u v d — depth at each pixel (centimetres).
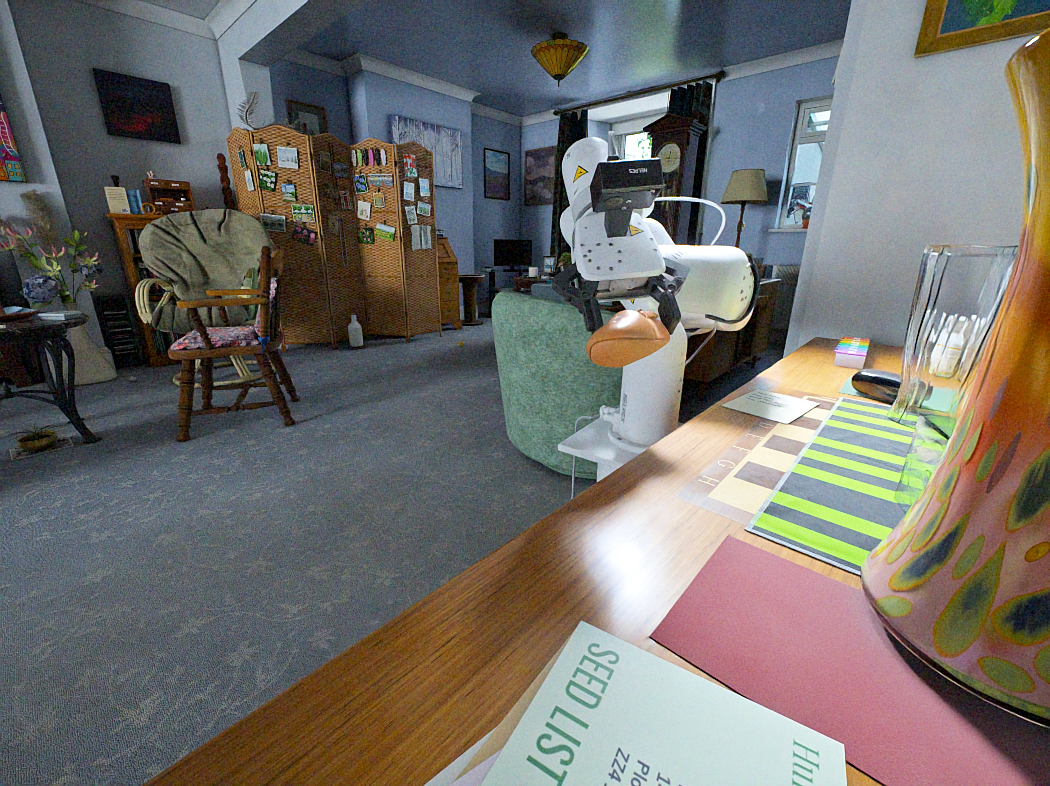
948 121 96.1
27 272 288.6
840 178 110.5
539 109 561.1
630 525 33.2
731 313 62.1
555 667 20.6
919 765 17.9
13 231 273.8
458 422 243.5
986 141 93.0
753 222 442.6
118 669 101.5
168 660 103.8
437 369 345.4
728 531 32.6
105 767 82.6
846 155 108.8
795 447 46.3
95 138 318.6
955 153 96.4
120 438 219.9
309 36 299.2
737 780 16.3
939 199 99.6
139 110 329.9
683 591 26.9
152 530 150.3
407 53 399.1
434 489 177.0
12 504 164.3
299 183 361.3
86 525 152.6
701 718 18.5
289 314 386.9
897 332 109.5
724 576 28.1
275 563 135.4
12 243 270.5
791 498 36.8
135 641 108.7
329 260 388.5
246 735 18.9
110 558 136.9
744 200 374.8
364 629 112.6
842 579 28.0
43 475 184.7
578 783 16.2
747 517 34.3
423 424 240.3
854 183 108.9
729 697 19.3
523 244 594.4
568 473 187.8
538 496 172.8
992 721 19.6
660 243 76.8
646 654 21.3
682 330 67.7
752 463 42.8
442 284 478.1
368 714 19.7
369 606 119.8
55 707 93.1
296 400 271.8
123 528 151.2
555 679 20.1
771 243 436.0
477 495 173.1
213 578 129.2
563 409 163.8
